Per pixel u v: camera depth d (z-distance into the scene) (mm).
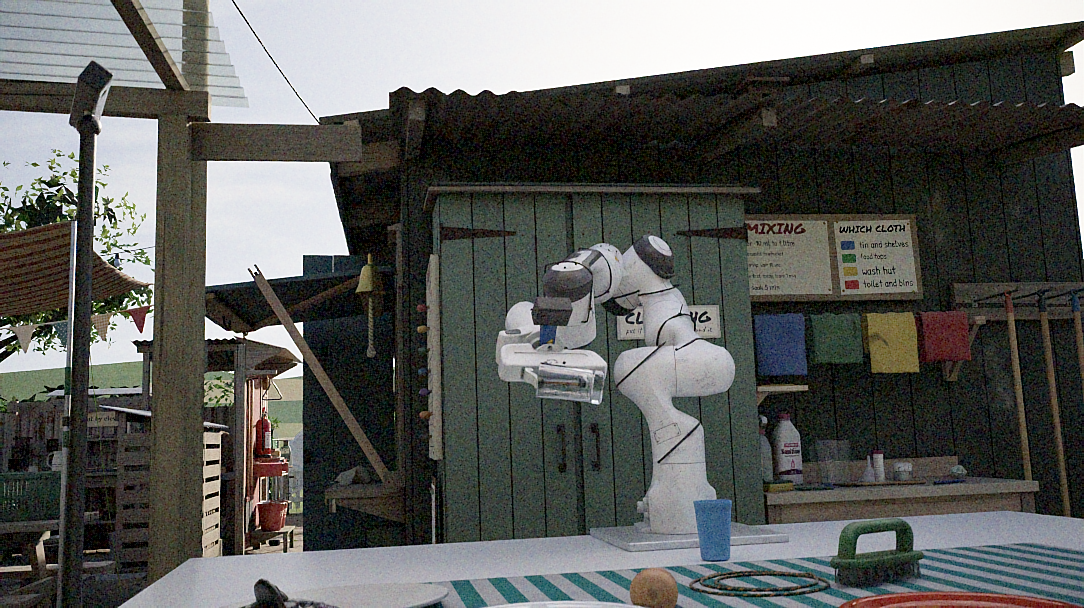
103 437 10033
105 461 10159
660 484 1954
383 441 4480
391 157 3336
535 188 2780
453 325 2734
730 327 2869
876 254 3459
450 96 2655
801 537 1917
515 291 2778
